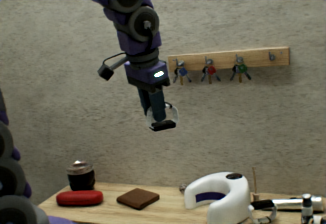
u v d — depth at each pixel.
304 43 1.121
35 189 1.659
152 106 0.893
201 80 1.231
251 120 1.235
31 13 1.444
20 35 1.488
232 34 1.191
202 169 1.342
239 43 1.189
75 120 1.491
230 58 1.195
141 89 0.906
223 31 1.199
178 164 1.372
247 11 1.158
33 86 1.525
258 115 1.223
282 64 1.142
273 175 1.253
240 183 1.154
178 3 1.229
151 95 0.876
